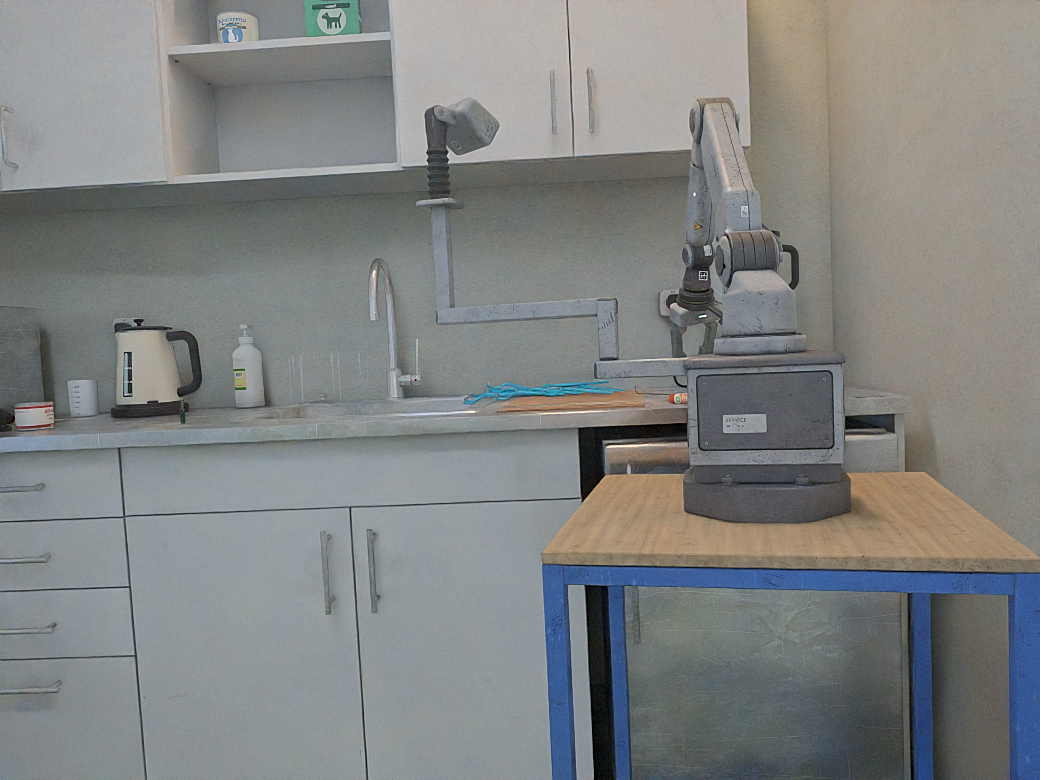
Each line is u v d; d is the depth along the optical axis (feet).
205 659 5.617
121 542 5.587
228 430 5.364
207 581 5.578
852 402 5.165
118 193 6.703
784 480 3.577
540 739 5.546
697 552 3.109
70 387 6.973
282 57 6.586
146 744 5.680
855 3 6.295
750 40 7.040
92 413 7.035
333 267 7.343
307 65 6.801
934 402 5.251
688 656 5.233
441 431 5.299
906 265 5.583
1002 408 4.432
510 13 6.157
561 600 3.232
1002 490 4.470
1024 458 4.239
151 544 5.578
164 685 5.644
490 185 7.152
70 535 5.601
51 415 5.970
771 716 5.235
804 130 7.071
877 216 6.053
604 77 6.157
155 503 5.557
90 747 5.700
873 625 5.164
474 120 4.068
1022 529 4.289
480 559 5.480
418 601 5.519
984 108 4.476
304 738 5.624
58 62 6.340
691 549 3.156
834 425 3.499
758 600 5.187
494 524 5.459
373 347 7.376
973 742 4.935
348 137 7.227
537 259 7.254
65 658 5.672
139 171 6.370
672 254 7.196
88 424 6.183
